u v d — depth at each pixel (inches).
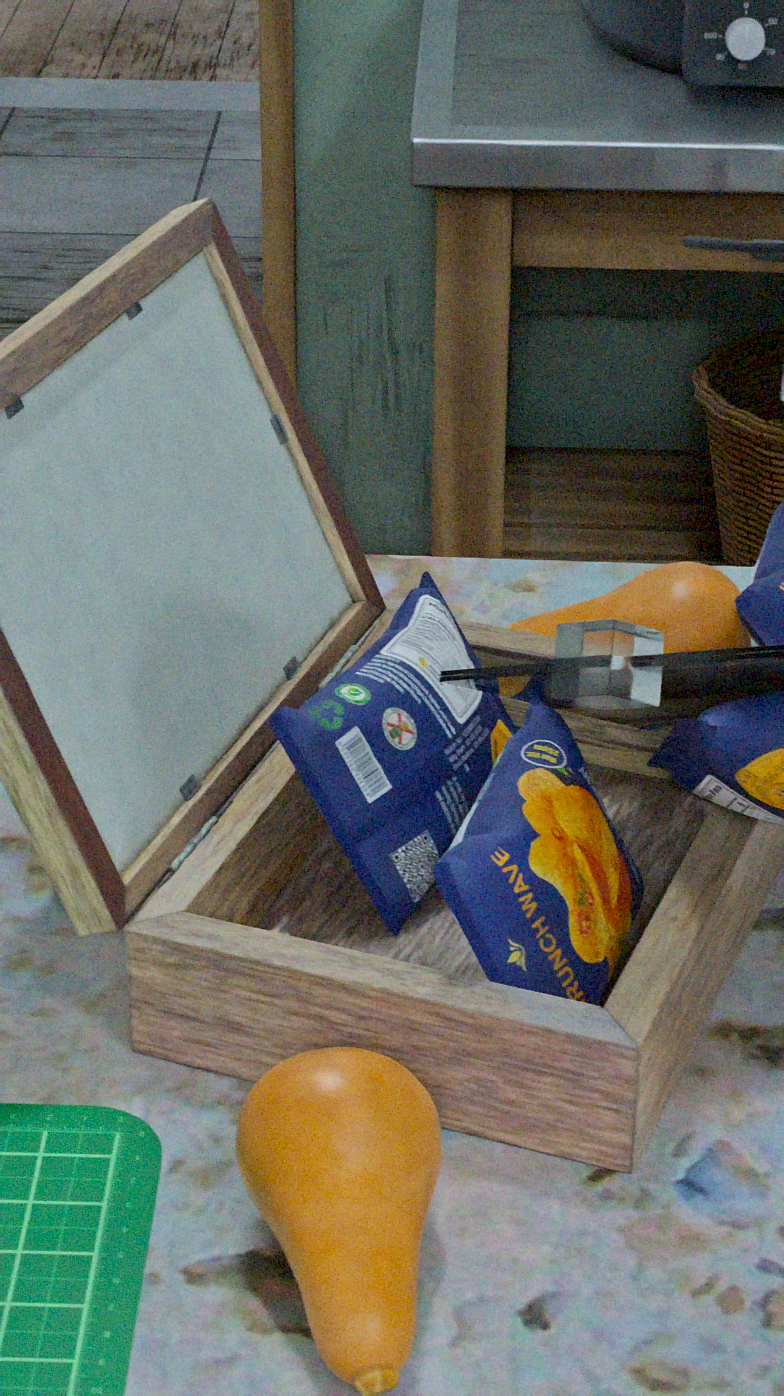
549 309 112.54
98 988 42.30
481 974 42.26
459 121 86.06
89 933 40.01
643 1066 37.95
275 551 45.82
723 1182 38.53
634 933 43.23
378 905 42.97
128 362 43.09
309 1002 39.25
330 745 42.63
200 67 185.91
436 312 88.70
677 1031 39.71
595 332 112.95
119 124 175.74
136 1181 38.31
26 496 40.17
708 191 85.28
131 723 41.38
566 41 93.25
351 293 112.51
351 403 114.87
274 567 45.70
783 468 98.24
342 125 109.09
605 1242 37.44
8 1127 39.29
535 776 40.82
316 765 42.63
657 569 48.80
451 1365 35.41
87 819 39.64
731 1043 41.25
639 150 84.63
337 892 44.13
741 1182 38.53
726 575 54.10
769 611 46.97
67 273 153.97
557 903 39.67
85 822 39.59
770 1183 38.52
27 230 159.60
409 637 44.76
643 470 112.76
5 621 39.19
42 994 42.15
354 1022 39.12
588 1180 38.54
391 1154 35.89
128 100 179.84
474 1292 36.58
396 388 114.47
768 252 28.90
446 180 85.31
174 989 40.04
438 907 43.79
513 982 39.24
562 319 112.73
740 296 111.97
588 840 40.64
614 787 46.90
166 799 41.80
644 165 84.85
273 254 111.31
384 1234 35.24
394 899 43.13
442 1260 37.11
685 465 113.06
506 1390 35.04
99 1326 35.84
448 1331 35.94
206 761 42.91
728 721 39.56
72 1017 41.66
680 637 47.87
